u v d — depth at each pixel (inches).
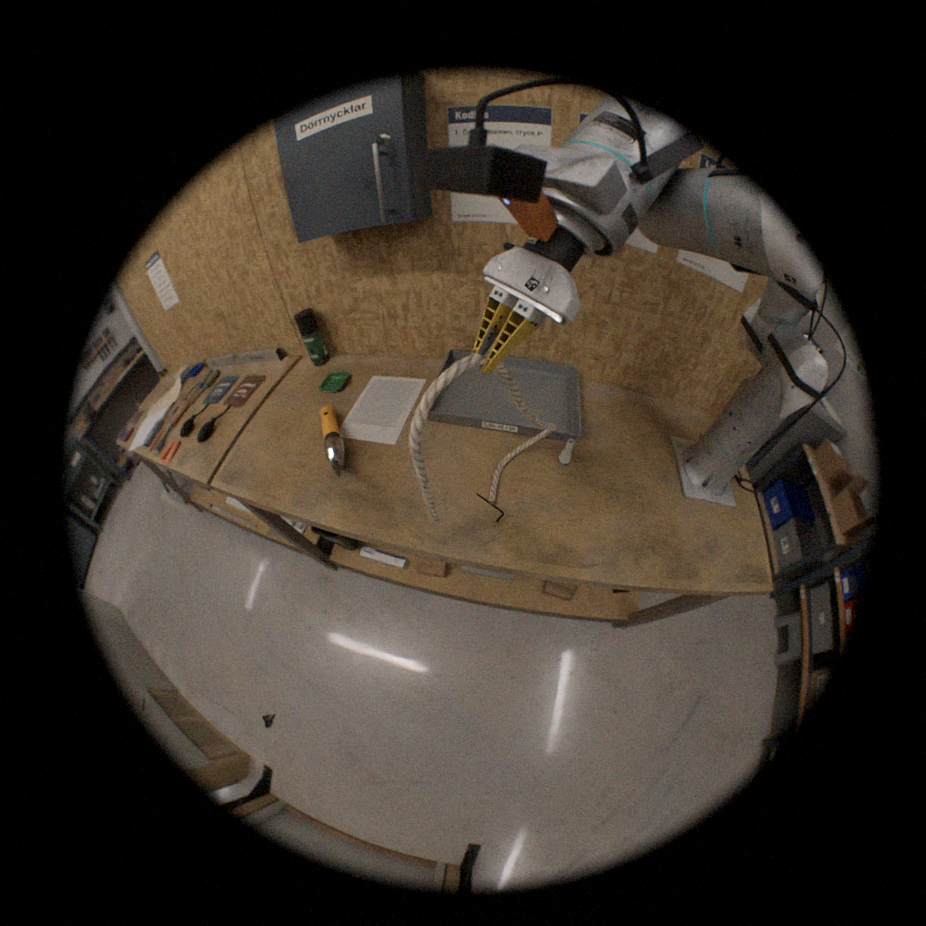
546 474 23.22
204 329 31.31
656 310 21.11
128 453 40.63
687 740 30.23
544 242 7.07
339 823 23.14
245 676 38.60
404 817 26.10
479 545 20.09
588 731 35.53
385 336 31.22
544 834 23.25
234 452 25.44
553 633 46.32
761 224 2.76
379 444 25.19
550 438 24.88
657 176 4.34
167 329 30.55
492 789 30.29
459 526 20.90
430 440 25.29
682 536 19.74
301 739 33.32
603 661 42.66
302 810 23.29
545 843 21.77
